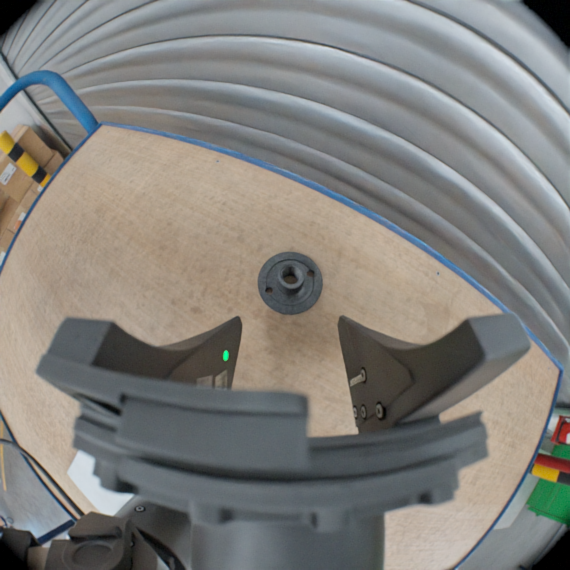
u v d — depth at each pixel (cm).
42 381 16.0
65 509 10.8
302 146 29.5
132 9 10.5
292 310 17.5
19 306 18.3
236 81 22.4
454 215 23.9
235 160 22.3
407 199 27.4
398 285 18.6
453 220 24.7
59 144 106.7
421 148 19.4
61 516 58.9
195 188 21.4
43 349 17.0
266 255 19.4
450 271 18.9
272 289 18.3
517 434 13.7
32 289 18.9
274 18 12.2
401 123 18.1
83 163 24.1
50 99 37.8
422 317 17.8
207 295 18.5
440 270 18.9
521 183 13.4
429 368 5.1
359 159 26.0
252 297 18.5
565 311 17.7
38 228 21.4
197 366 8.2
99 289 18.8
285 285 16.3
